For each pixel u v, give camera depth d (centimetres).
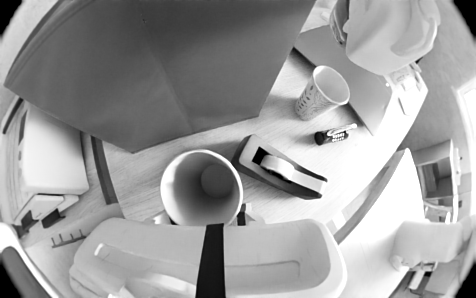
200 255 8.4
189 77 14.3
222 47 11.9
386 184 30.8
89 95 9.7
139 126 18.9
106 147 27.4
